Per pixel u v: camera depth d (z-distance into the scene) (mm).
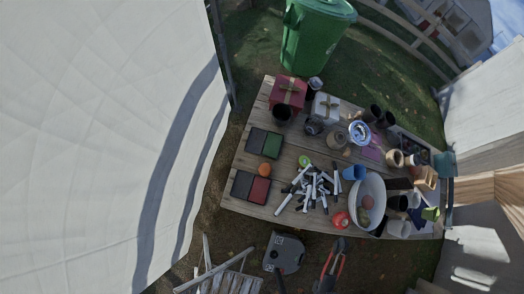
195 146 887
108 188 307
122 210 375
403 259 1133
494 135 653
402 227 500
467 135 1159
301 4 814
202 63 647
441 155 601
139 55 303
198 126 855
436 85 2012
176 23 374
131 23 221
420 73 2013
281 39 1799
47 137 109
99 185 272
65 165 160
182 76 555
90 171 237
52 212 119
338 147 576
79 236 188
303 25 992
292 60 1447
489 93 686
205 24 514
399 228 463
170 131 593
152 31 302
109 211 314
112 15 160
